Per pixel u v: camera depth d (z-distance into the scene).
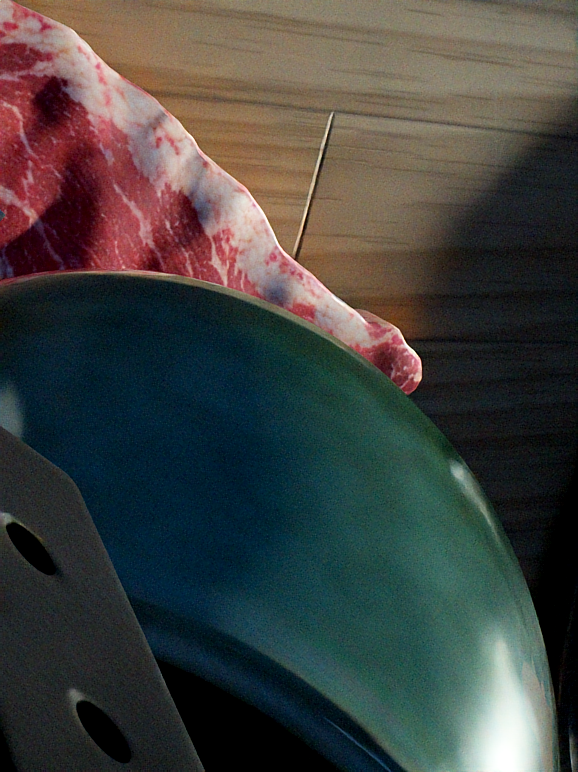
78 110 0.291
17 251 0.294
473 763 0.117
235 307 0.147
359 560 0.122
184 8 0.308
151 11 0.305
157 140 0.302
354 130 0.336
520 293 0.373
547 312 0.380
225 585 0.113
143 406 0.128
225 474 0.123
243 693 0.108
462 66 0.345
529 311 0.377
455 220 0.357
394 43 0.335
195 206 0.310
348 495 0.127
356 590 0.119
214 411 0.129
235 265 0.319
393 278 0.353
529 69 0.355
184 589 0.111
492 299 0.370
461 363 0.371
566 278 0.379
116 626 0.069
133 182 0.301
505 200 0.363
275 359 0.139
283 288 0.326
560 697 0.407
